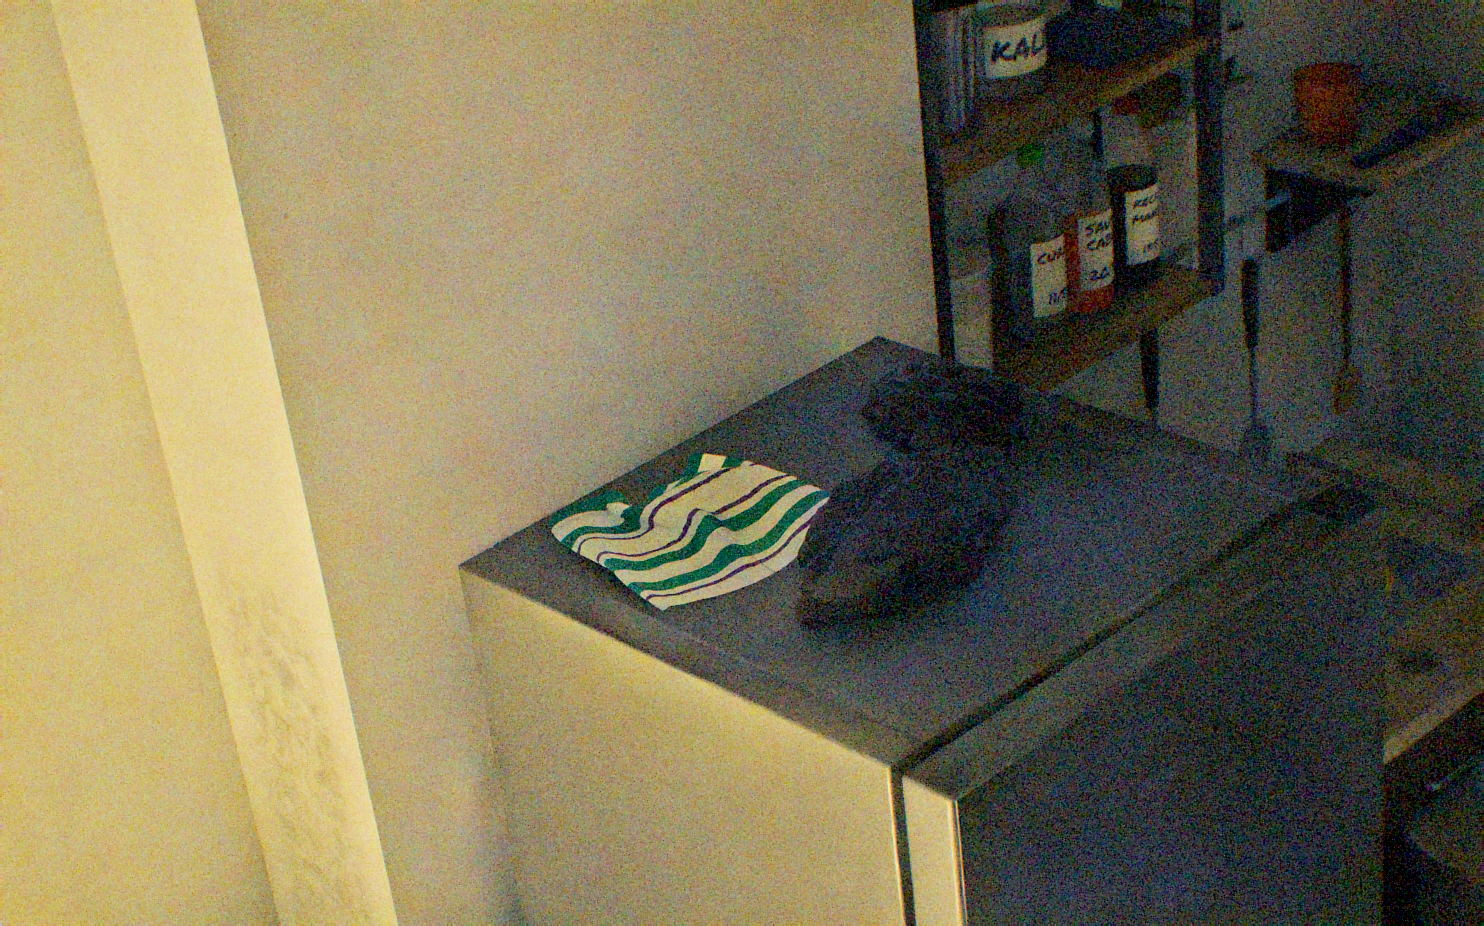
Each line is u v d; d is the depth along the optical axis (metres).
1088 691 2.271
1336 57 3.739
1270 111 3.681
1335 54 3.736
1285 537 2.431
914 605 2.407
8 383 2.548
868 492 2.455
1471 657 3.510
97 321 2.589
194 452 2.637
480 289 2.575
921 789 2.196
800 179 2.807
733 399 2.845
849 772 2.257
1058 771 2.253
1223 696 2.379
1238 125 3.645
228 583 2.707
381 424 2.549
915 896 2.266
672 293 2.739
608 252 2.666
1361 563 2.457
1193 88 3.480
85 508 2.646
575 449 2.720
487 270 2.574
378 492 2.572
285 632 2.664
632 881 2.593
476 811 2.789
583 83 2.578
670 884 2.545
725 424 2.737
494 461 2.655
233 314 2.462
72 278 2.557
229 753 2.858
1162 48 3.203
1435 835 3.842
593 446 2.735
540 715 2.583
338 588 2.577
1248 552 2.418
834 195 2.847
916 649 2.353
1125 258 3.359
